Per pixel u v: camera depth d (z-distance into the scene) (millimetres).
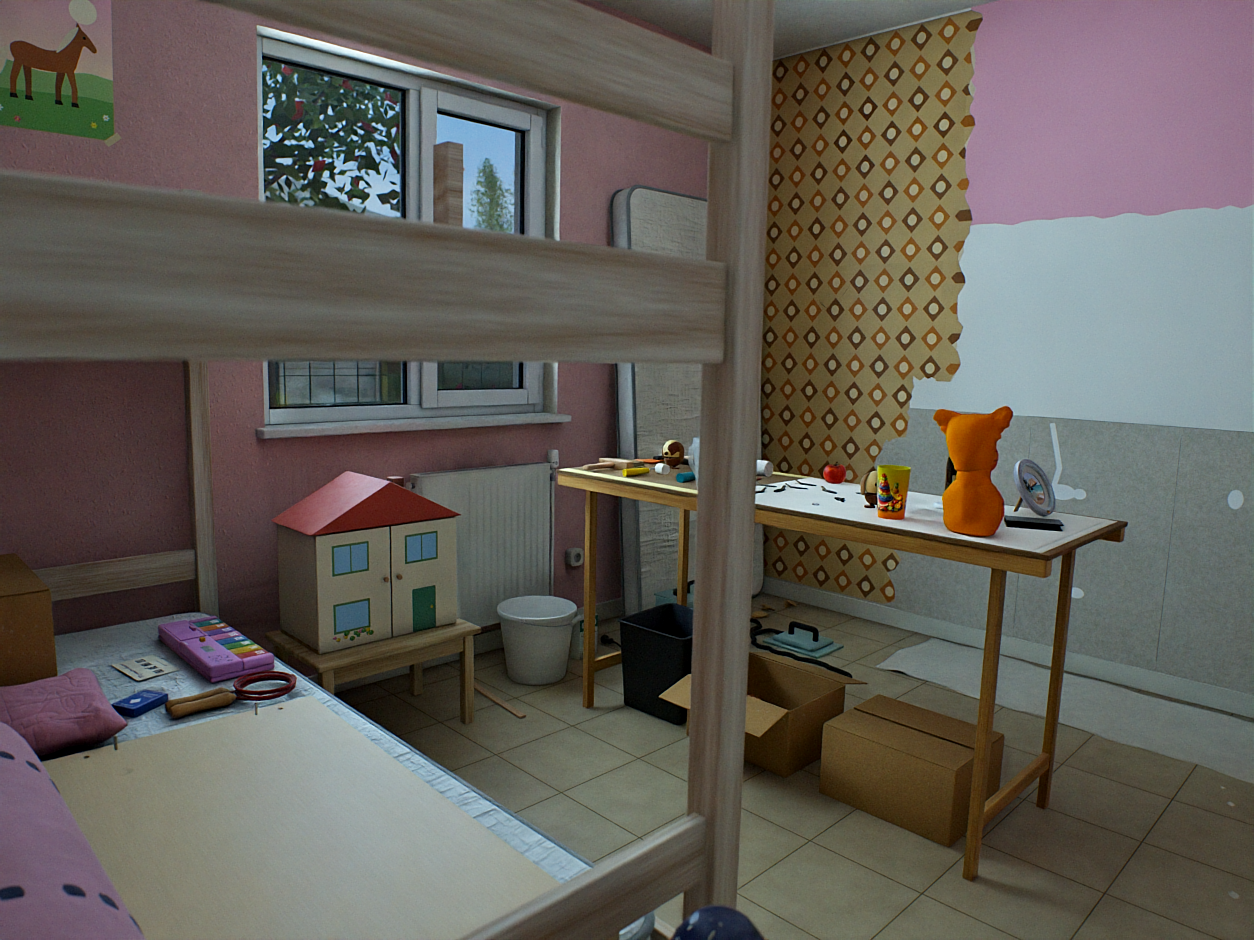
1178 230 2928
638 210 3563
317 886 1185
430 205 3087
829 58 3840
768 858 2036
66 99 2211
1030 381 3334
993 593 1866
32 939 761
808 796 2332
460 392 3267
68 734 1555
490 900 1168
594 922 987
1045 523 2002
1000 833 2155
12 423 2212
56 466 2296
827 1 3369
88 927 808
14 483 2230
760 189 1028
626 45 874
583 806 2257
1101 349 3140
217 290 622
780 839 2119
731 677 1095
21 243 533
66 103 2212
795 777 2438
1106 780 2434
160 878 1185
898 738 2236
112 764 1506
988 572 3513
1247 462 2837
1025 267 3311
